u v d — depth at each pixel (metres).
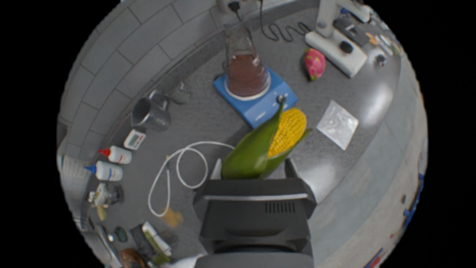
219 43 0.498
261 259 0.061
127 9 0.167
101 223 0.485
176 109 0.516
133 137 0.462
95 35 0.137
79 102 0.245
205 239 0.091
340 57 0.411
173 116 0.512
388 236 0.846
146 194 0.471
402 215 0.845
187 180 0.457
